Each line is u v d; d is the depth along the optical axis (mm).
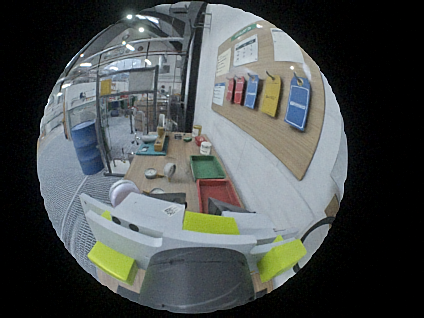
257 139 417
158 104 3258
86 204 66
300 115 194
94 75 9486
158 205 77
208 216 60
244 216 80
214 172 659
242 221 74
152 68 1089
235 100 540
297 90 183
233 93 596
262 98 363
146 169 584
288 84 223
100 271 138
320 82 93
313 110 159
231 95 586
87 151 1480
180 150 850
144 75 1142
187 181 583
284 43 142
